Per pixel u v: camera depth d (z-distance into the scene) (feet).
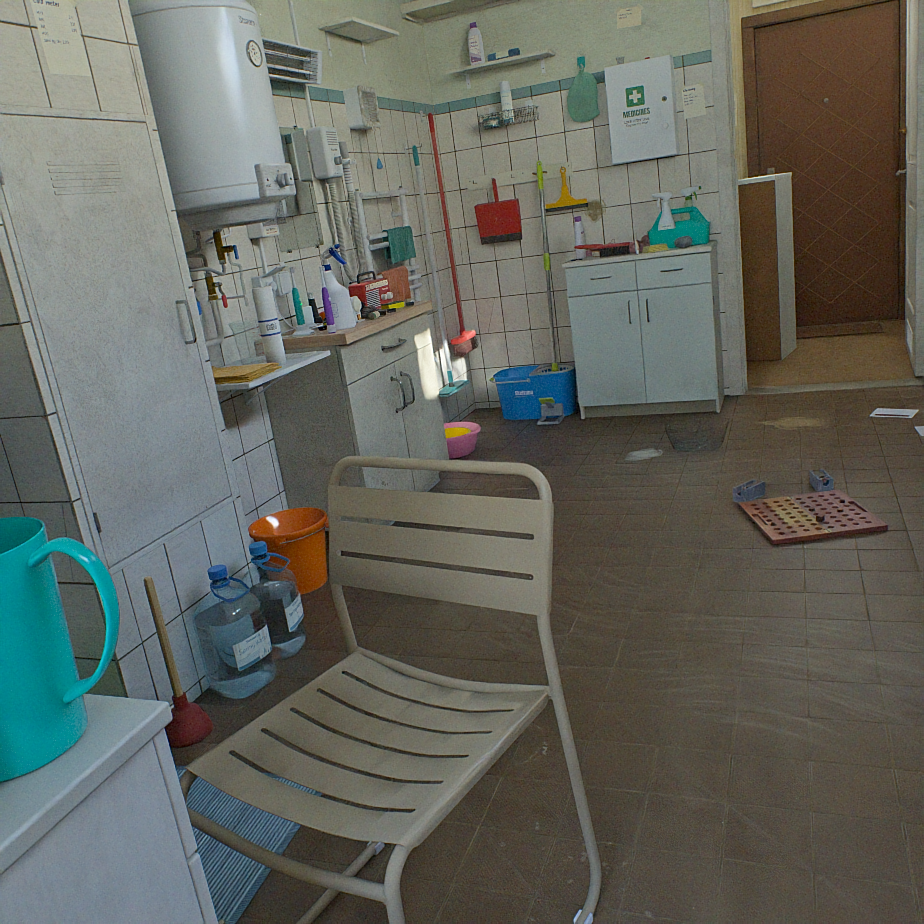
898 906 4.535
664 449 12.783
